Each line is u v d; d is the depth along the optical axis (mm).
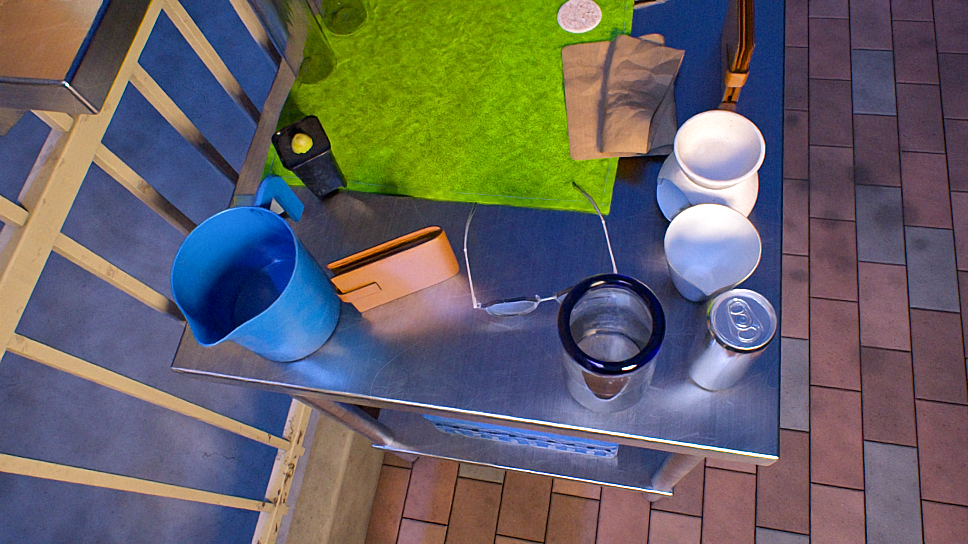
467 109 788
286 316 607
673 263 654
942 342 1470
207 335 589
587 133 749
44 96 322
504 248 716
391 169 769
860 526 1352
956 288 1511
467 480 1486
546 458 1249
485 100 790
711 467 1446
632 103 727
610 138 719
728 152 641
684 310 663
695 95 760
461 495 1475
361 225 750
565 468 1237
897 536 1336
